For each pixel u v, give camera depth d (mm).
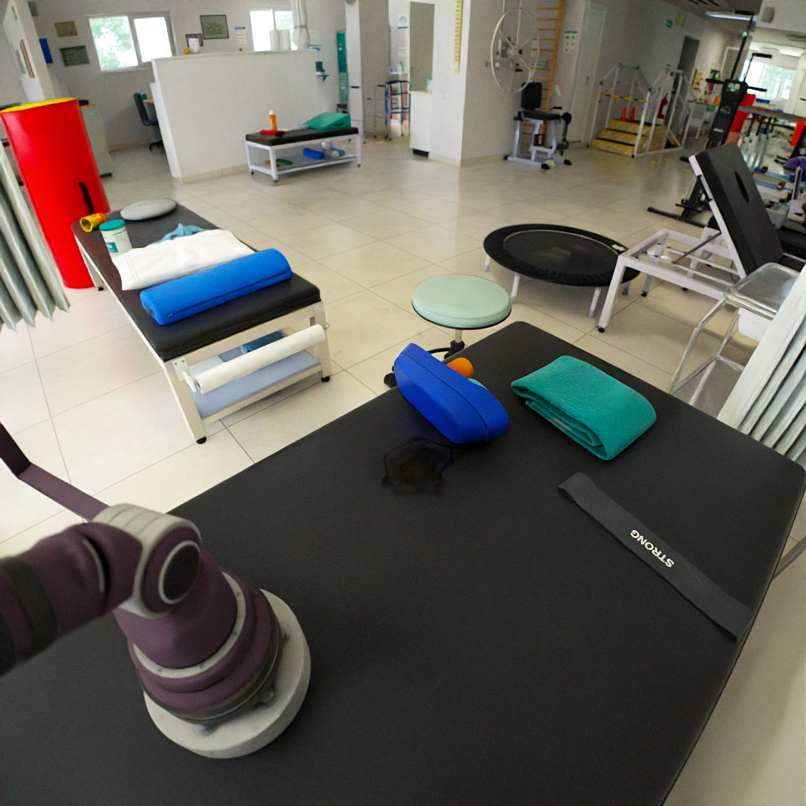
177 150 4618
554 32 5925
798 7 4728
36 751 376
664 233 2410
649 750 399
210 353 1522
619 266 2131
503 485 670
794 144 4958
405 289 2728
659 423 781
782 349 760
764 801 384
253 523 610
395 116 8663
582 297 2702
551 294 2720
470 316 1460
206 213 3941
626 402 743
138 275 1633
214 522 608
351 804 369
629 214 4140
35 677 432
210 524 606
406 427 765
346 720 428
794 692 489
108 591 235
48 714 405
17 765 364
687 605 518
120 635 479
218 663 333
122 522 277
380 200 4221
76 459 1610
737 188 1793
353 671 465
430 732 420
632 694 442
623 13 6078
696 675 453
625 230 3750
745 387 873
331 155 5198
